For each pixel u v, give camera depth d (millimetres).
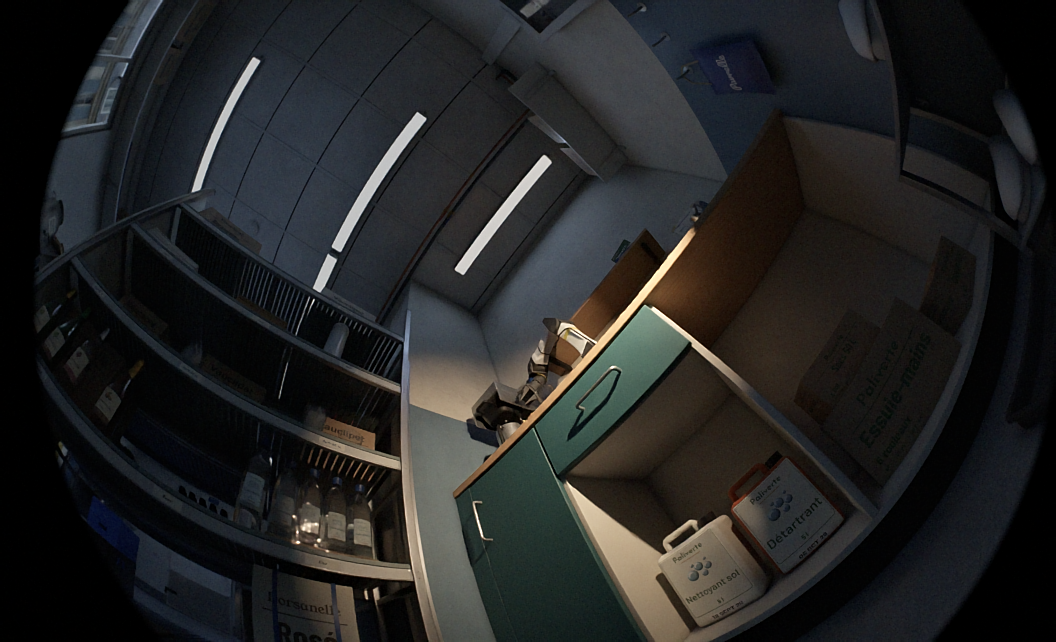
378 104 1584
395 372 1421
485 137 2003
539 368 1312
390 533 730
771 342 837
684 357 622
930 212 306
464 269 2368
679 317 848
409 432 1039
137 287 367
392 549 676
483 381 1805
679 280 773
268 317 814
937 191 163
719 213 717
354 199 1843
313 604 256
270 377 845
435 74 1628
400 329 1760
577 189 2450
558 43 1128
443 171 2015
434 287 2422
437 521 770
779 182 764
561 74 1424
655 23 672
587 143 1802
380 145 1739
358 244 2007
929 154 215
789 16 312
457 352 1881
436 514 794
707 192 1370
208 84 751
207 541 228
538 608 472
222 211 1331
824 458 303
